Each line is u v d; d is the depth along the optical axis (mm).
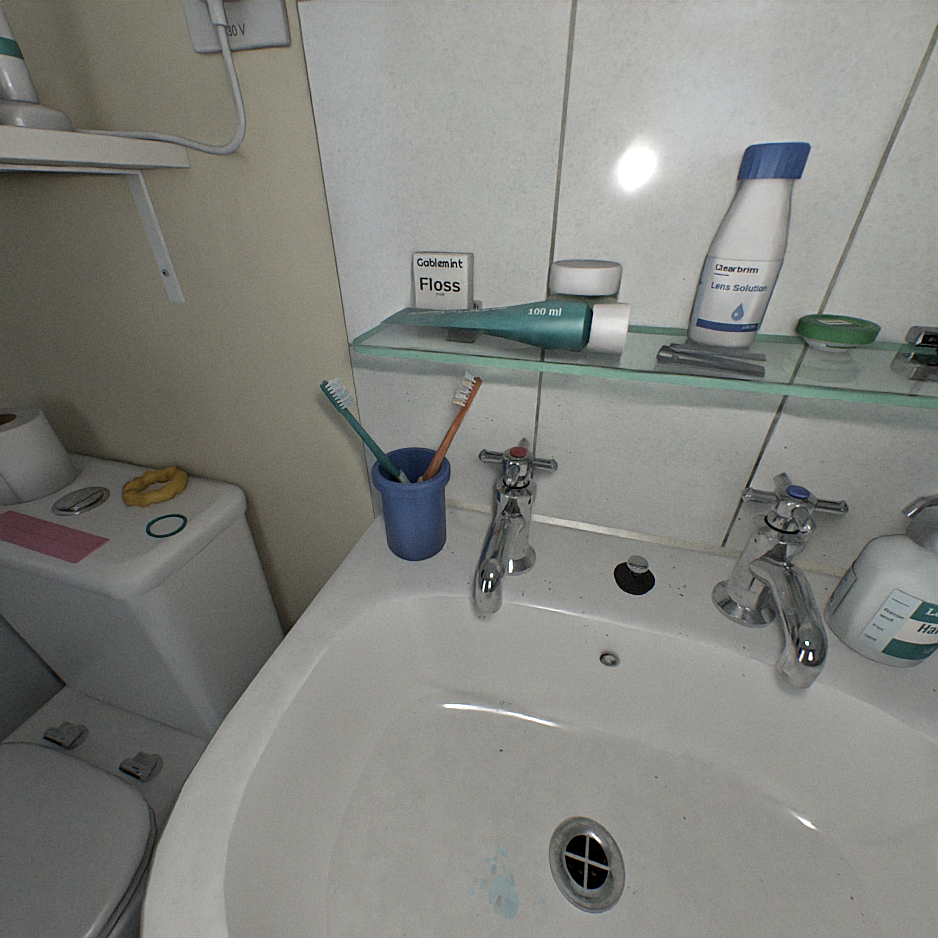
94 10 360
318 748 350
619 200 319
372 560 438
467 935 312
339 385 355
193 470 638
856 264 299
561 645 406
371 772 388
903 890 303
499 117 314
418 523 409
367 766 390
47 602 553
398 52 311
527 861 348
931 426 337
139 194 429
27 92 326
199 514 546
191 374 540
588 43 281
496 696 444
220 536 565
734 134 283
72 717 711
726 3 255
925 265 290
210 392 547
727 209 304
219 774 277
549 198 331
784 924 315
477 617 412
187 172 409
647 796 383
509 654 428
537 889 334
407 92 322
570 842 357
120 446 658
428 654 435
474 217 352
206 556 548
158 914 224
